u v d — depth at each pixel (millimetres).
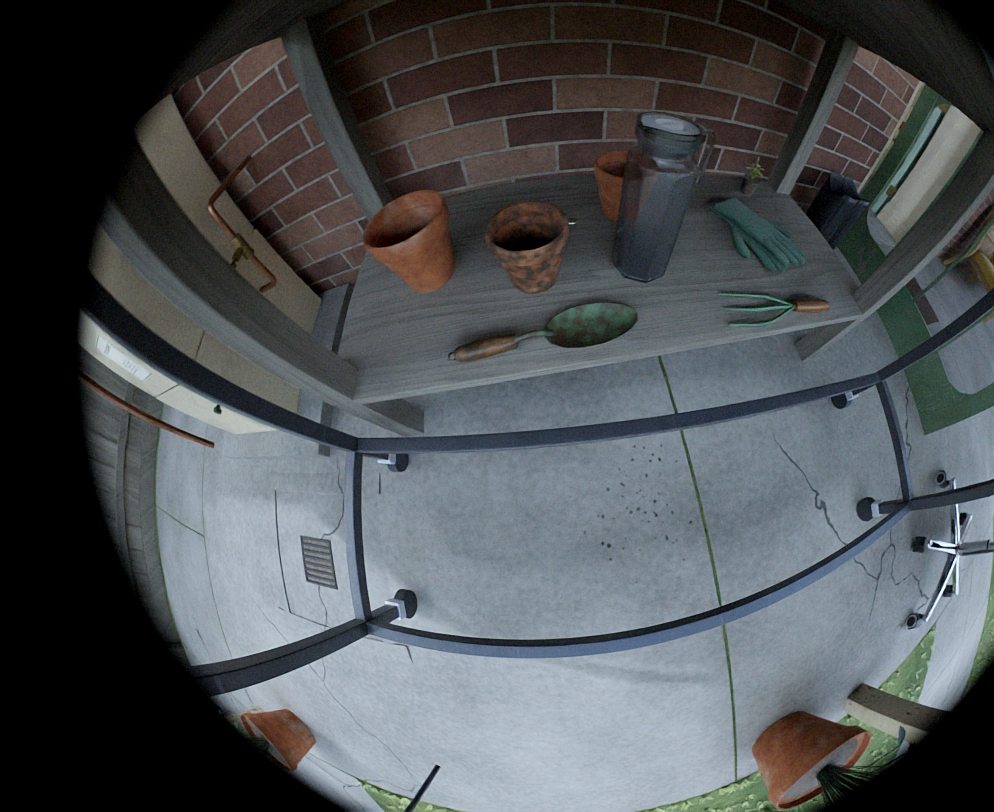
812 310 464
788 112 511
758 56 375
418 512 551
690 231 560
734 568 508
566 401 678
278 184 398
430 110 436
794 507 561
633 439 643
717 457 624
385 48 268
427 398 670
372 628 276
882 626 336
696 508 574
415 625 426
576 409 671
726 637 430
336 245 655
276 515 479
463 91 421
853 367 732
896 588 389
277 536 450
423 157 535
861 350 763
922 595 333
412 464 599
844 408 672
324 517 510
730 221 566
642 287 488
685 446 637
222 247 305
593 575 513
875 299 446
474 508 566
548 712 344
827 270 544
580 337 440
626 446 636
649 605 480
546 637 444
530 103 487
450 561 509
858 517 527
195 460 465
